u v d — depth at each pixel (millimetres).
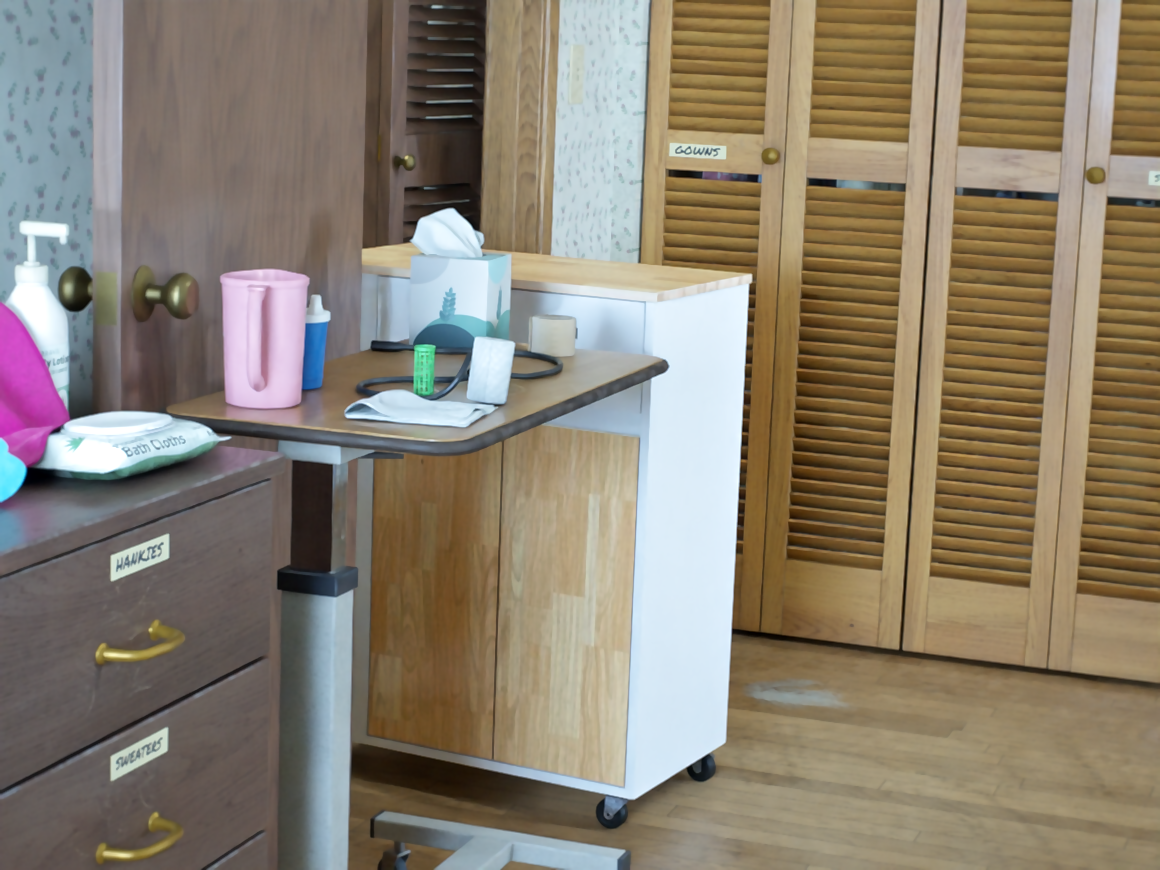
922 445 4692
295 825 2739
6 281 2779
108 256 2634
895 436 4708
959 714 4390
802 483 4796
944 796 3918
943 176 4595
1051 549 4634
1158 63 4438
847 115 4648
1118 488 4576
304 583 2681
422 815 3730
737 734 4216
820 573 4808
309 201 3264
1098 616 4623
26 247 2812
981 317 4617
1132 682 4650
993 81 4543
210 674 2368
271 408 2726
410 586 3788
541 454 3640
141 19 2637
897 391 4692
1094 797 3941
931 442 4684
